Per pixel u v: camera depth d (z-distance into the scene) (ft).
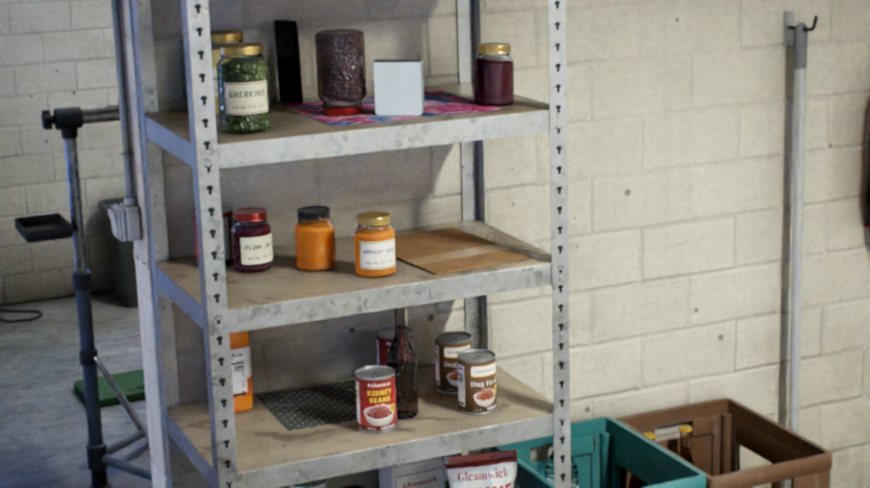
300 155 9.109
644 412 12.052
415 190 10.903
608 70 11.309
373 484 11.251
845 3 12.003
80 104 22.121
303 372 10.853
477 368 10.111
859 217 12.482
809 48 11.958
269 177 10.461
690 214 11.843
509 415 10.166
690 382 12.165
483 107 9.835
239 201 10.413
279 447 9.744
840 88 12.149
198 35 8.720
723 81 11.714
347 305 9.425
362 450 9.667
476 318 11.286
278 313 9.259
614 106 11.390
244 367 10.311
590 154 11.394
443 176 10.965
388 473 10.671
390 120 9.477
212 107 8.838
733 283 12.131
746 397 12.409
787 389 12.554
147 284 10.346
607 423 11.853
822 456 11.092
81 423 17.602
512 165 11.161
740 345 12.280
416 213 10.942
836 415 12.809
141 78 9.856
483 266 9.879
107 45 22.099
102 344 20.394
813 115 12.101
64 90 21.993
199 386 10.572
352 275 9.780
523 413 10.193
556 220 9.867
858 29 12.101
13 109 21.771
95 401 15.453
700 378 12.194
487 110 9.722
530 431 10.119
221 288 9.082
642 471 11.469
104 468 15.610
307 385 10.844
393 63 9.551
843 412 12.832
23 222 15.198
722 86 11.720
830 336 12.615
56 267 22.466
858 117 12.274
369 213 9.772
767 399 12.495
